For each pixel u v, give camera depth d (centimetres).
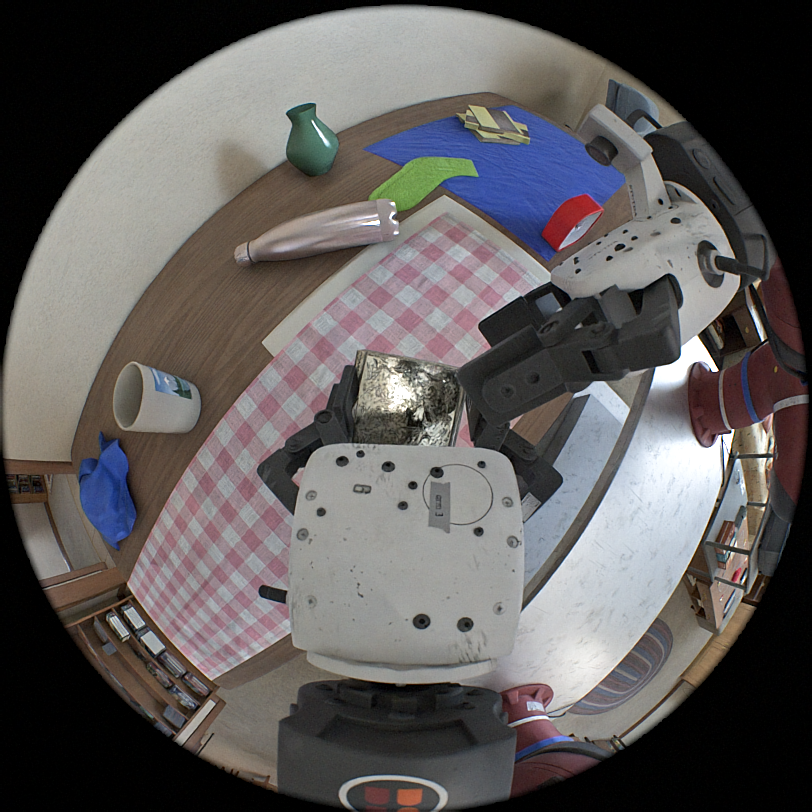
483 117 40.3
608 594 35.1
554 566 37.3
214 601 32.8
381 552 9.5
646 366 6.3
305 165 36.6
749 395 21.6
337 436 14.6
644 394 40.5
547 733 18.1
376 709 5.3
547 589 35.7
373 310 37.9
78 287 21.8
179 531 34.2
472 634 7.3
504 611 7.9
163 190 26.5
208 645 31.2
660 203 6.7
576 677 32.4
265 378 36.9
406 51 24.8
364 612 7.9
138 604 93.7
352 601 8.2
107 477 30.5
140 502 34.6
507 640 7.2
